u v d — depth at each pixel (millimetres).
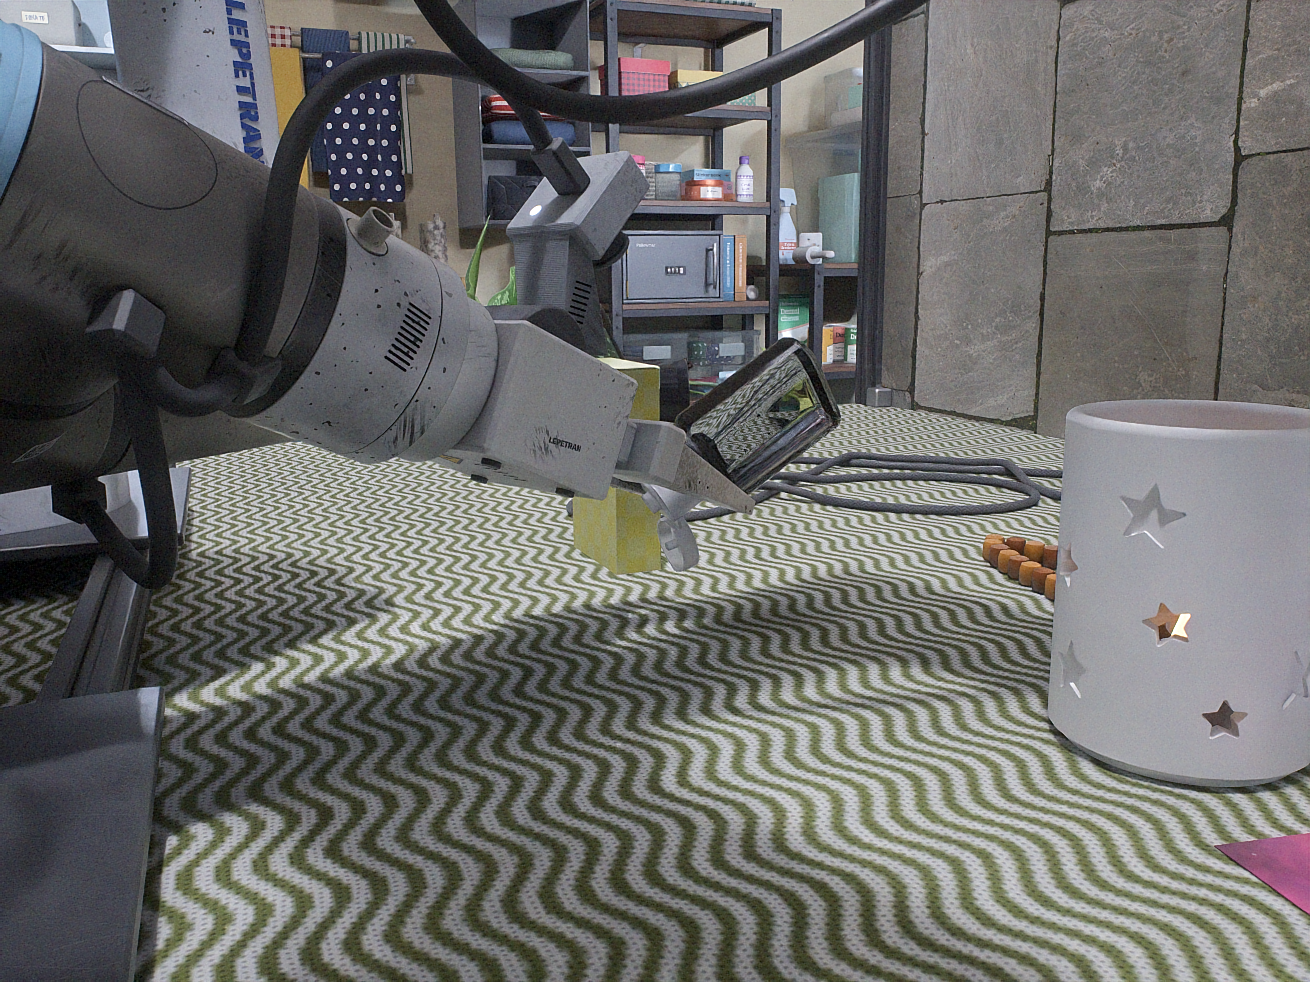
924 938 224
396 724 334
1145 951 219
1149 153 769
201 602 462
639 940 225
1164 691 284
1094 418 292
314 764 308
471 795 288
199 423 343
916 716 336
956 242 976
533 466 320
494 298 860
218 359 257
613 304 3001
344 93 270
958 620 427
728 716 337
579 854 258
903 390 1071
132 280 236
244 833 270
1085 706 301
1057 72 844
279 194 251
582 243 345
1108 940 223
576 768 303
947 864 252
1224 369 726
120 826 220
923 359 1036
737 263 3197
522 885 245
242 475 757
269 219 249
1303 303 669
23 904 193
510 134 2830
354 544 559
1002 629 415
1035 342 892
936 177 995
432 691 360
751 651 395
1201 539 273
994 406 946
